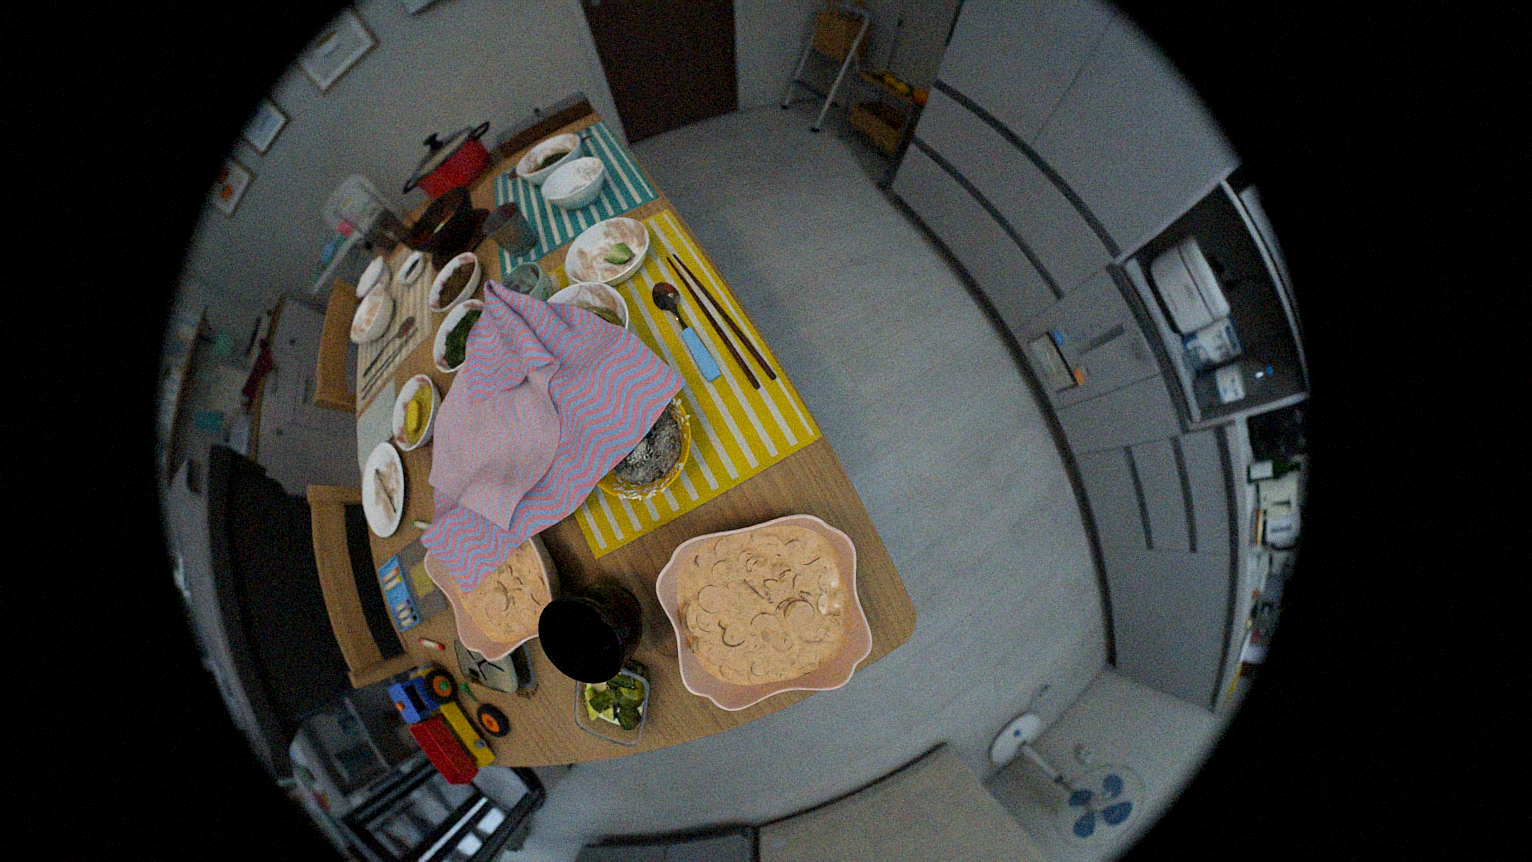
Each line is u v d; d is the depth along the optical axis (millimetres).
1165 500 489
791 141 1411
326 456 810
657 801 830
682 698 307
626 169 458
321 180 427
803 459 354
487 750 266
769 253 1247
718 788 846
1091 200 429
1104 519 808
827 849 536
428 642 314
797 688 257
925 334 1153
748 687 271
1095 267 541
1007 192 696
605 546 344
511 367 349
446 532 293
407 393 375
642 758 887
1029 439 1052
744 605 287
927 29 619
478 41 453
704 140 1438
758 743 893
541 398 331
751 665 275
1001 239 845
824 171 1347
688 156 1409
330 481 799
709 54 1044
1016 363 1114
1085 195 439
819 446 356
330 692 227
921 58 799
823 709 912
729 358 377
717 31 905
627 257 399
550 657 231
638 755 890
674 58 1010
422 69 401
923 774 707
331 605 258
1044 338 897
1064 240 602
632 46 857
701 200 1327
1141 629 561
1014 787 582
